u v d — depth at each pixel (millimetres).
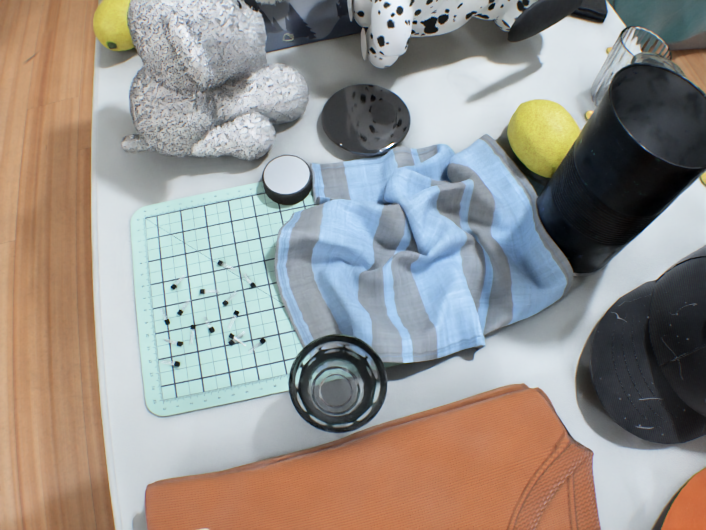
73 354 1203
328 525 355
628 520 405
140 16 407
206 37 422
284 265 490
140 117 488
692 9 1406
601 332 460
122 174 548
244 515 356
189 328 474
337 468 369
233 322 477
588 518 363
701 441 433
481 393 418
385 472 370
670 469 423
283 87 532
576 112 595
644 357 438
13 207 1375
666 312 424
